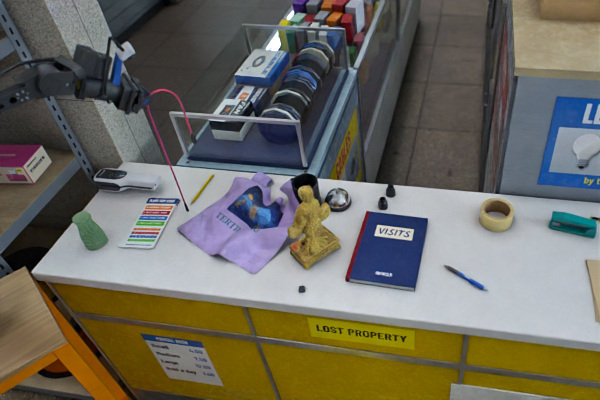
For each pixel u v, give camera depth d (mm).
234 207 1573
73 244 1538
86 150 1821
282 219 1582
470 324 1293
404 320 1316
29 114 1747
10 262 1862
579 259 1435
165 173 1768
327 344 1502
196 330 1567
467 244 1488
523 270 1413
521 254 1454
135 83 1302
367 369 1565
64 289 1538
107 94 1251
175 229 1570
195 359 1712
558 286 1370
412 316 1316
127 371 1872
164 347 1689
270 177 1735
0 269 1512
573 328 1276
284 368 1651
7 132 1825
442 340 1387
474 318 1306
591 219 1482
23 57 1527
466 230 1529
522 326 1284
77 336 1728
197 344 1636
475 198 1628
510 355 1382
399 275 1394
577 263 1425
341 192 1598
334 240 1467
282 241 1476
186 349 1673
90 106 1676
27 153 1675
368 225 1535
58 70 1181
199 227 1568
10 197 1631
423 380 1554
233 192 1633
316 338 1489
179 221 1595
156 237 1542
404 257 1439
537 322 1291
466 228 1534
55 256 1505
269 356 1612
